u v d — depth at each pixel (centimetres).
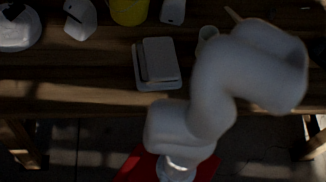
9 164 173.8
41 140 182.2
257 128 202.2
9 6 120.3
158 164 100.6
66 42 120.5
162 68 111.5
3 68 112.1
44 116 107.8
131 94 113.2
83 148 182.8
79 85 112.4
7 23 117.6
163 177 96.0
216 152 191.2
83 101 109.7
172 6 122.3
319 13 144.3
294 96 49.0
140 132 191.6
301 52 56.9
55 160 177.7
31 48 117.4
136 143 188.0
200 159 76.6
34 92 109.1
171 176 93.7
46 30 122.1
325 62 126.2
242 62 49.8
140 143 188.3
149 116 65.4
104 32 124.9
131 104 111.3
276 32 59.3
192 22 132.7
